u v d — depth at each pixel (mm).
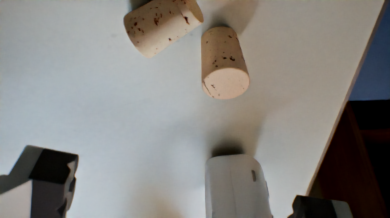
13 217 130
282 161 396
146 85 314
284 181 420
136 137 357
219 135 362
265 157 389
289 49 298
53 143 355
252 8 272
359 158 1178
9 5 259
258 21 279
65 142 355
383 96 782
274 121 353
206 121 348
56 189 132
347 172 1258
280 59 304
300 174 413
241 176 354
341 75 320
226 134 362
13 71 296
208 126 353
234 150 379
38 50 285
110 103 326
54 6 261
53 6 261
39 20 268
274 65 308
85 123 340
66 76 303
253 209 339
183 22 247
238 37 288
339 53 304
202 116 343
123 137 356
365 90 767
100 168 385
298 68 312
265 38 290
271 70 312
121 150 368
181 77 311
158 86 316
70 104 323
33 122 335
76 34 277
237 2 268
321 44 297
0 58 287
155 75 308
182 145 369
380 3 275
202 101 331
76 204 426
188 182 411
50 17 267
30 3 259
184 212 451
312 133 368
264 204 345
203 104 333
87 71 301
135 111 334
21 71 297
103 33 278
